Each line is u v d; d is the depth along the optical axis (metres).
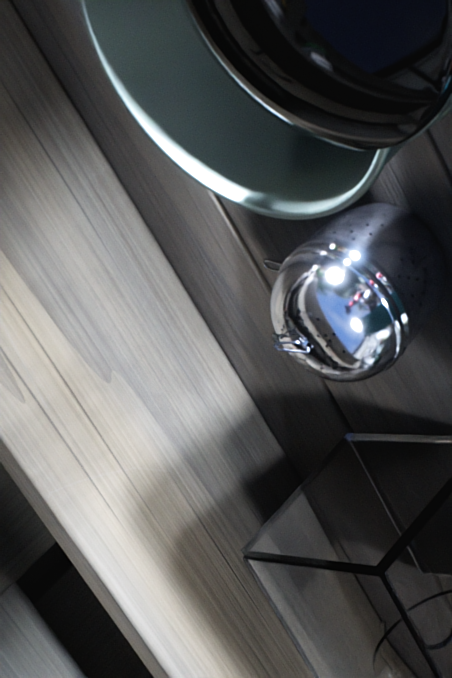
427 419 0.577
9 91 0.564
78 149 0.584
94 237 0.591
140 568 0.613
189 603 0.630
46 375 0.581
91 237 0.590
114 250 0.597
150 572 0.617
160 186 0.585
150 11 0.363
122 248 0.600
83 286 0.589
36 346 0.578
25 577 0.734
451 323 0.530
